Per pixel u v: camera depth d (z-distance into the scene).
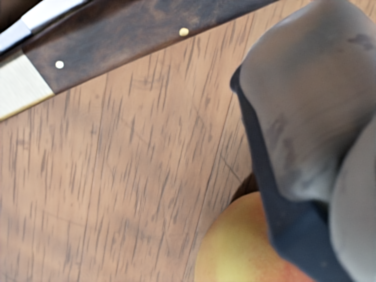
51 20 0.165
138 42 0.166
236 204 0.202
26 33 0.165
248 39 0.186
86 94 0.188
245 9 0.165
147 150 0.203
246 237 0.185
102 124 0.195
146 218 0.220
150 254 0.231
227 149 0.208
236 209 0.198
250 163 0.213
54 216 0.213
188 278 0.241
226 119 0.201
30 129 0.192
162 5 0.161
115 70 0.185
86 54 0.165
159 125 0.198
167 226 0.224
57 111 0.190
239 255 0.182
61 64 0.166
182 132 0.201
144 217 0.220
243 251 0.182
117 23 0.162
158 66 0.186
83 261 0.227
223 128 0.203
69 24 0.161
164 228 0.224
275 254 0.179
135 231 0.223
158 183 0.212
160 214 0.220
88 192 0.209
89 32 0.162
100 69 0.169
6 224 0.212
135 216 0.219
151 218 0.221
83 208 0.213
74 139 0.196
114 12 0.160
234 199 0.222
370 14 0.188
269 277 0.177
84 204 0.212
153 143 0.202
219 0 0.162
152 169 0.208
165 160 0.207
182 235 0.228
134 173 0.208
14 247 0.218
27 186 0.204
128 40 0.165
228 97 0.196
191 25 0.165
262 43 0.052
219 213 0.224
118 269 0.232
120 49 0.166
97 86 0.187
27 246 0.219
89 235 0.220
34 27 0.165
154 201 0.216
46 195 0.207
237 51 0.188
